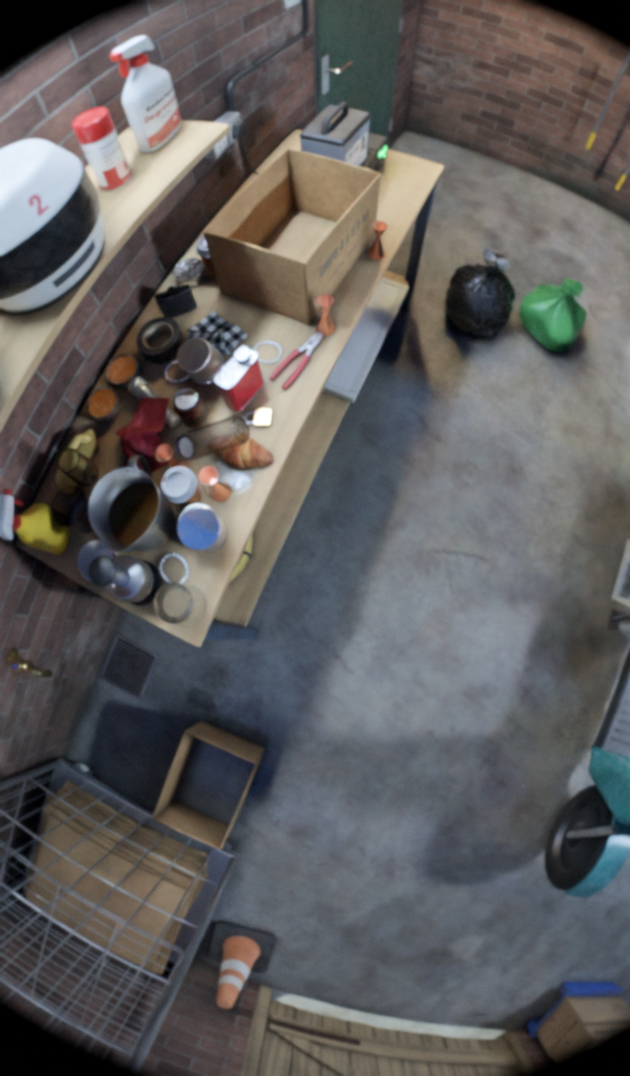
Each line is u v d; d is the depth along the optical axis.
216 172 1.170
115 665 1.914
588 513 2.039
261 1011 1.419
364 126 1.082
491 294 1.917
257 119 1.164
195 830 1.621
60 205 0.502
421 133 2.503
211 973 1.586
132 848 1.448
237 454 1.108
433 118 2.340
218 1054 1.048
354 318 1.226
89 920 1.352
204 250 1.132
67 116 0.593
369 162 1.226
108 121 0.562
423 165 1.356
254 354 1.067
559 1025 1.337
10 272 0.526
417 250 1.784
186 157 0.724
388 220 1.297
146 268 1.147
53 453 1.144
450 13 1.487
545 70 1.644
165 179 0.711
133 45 0.481
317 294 1.144
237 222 1.095
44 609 1.364
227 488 1.119
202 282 1.251
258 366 1.101
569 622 1.953
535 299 2.016
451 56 1.804
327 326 1.185
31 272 0.548
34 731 1.500
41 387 0.990
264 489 1.141
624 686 1.598
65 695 1.678
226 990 1.289
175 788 1.798
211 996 1.414
